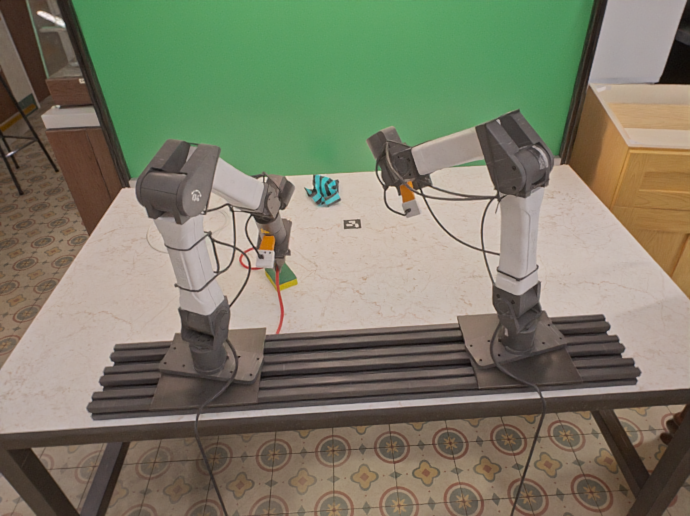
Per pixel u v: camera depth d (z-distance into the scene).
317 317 1.157
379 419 0.987
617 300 1.172
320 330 1.122
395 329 1.061
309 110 1.604
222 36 1.458
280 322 1.136
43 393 1.002
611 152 1.647
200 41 1.463
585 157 1.945
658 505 1.267
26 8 4.544
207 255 0.862
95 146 1.861
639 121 1.941
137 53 1.473
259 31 1.456
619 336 1.079
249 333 1.056
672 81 2.863
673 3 2.272
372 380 0.955
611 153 1.646
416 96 1.596
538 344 0.992
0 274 2.534
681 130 1.929
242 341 1.038
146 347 1.044
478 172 1.717
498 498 1.530
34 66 4.616
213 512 1.522
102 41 1.448
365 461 1.643
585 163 1.938
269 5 1.416
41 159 3.652
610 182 1.633
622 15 2.291
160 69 1.503
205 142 1.648
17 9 4.412
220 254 1.372
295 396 0.933
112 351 1.089
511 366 0.962
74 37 1.416
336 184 1.629
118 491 1.586
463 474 1.596
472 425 1.740
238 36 1.460
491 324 1.056
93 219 2.046
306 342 1.038
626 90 1.959
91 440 0.975
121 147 1.642
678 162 1.479
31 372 1.048
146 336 1.124
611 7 2.268
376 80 1.559
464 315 1.080
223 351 0.960
